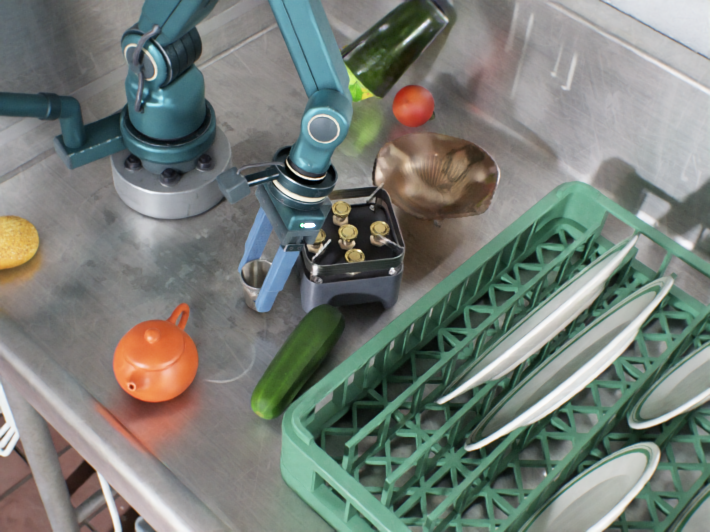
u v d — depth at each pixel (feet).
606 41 3.817
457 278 3.515
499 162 4.345
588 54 3.910
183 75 3.682
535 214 3.748
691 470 3.429
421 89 4.297
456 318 3.774
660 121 3.846
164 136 3.753
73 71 4.006
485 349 3.590
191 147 3.791
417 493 3.212
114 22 4.022
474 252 3.996
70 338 3.579
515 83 4.266
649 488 3.291
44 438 4.642
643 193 4.104
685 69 3.676
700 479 3.091
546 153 4.360
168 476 3.128
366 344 3.301
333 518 3.137
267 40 4.764
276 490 3.259
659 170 3.980
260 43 4.746
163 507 3.065
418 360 3.636
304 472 3.107
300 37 3.110
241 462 3.315
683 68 3.679
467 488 3.037
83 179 4.086
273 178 3.243
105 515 6.198
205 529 3.015
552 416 3.416
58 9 3.761
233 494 3.238
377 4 4.596
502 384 3.531
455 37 4.364
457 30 4.332
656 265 4.028
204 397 3.465
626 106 3.920
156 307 3.697
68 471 6.369
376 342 3.310
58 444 6.486
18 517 6.144
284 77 4.599
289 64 4.662
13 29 3.654
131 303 3.700
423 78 4.641
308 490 3.160
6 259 3.693
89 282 3.748
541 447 3.441
